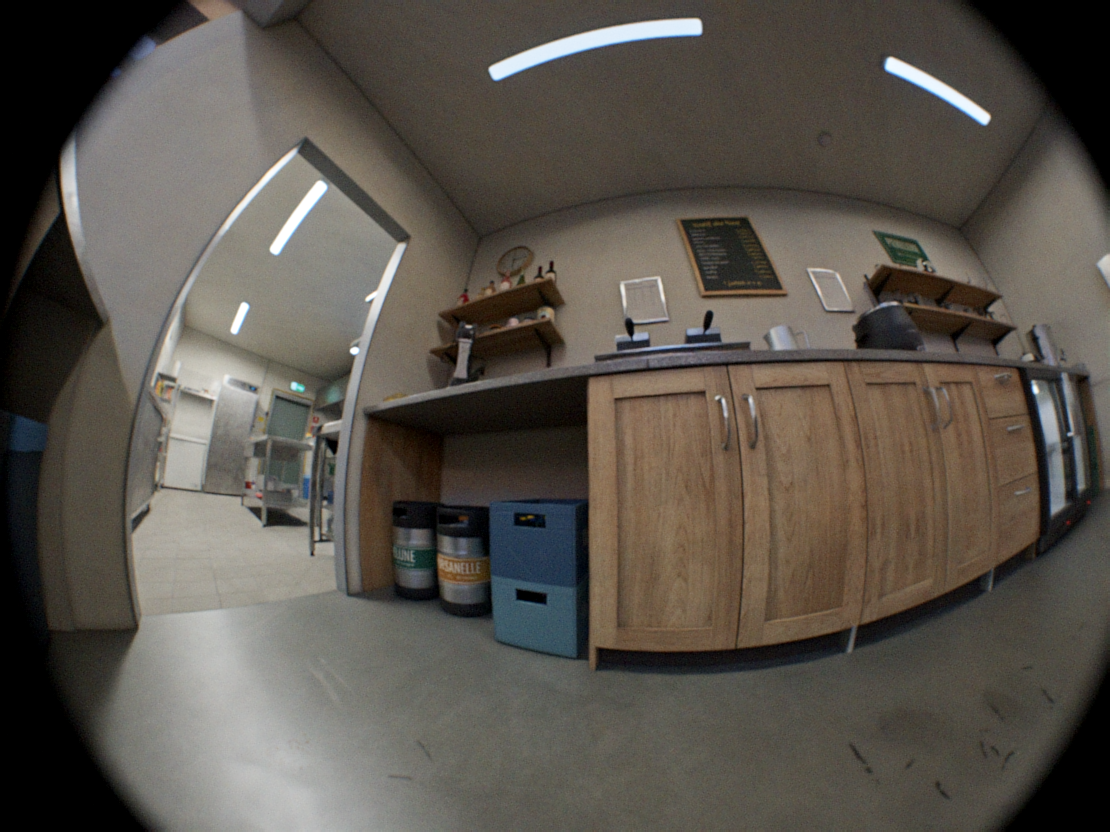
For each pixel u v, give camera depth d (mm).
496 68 632
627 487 675
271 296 1924
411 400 958
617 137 1156
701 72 620
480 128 1036
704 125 967
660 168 1365
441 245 1560
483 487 1464
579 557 765
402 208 1155
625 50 568
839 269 1058
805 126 713
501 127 1054
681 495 631
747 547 547
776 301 1171
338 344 3394
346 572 858
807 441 552
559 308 1561
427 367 1524
